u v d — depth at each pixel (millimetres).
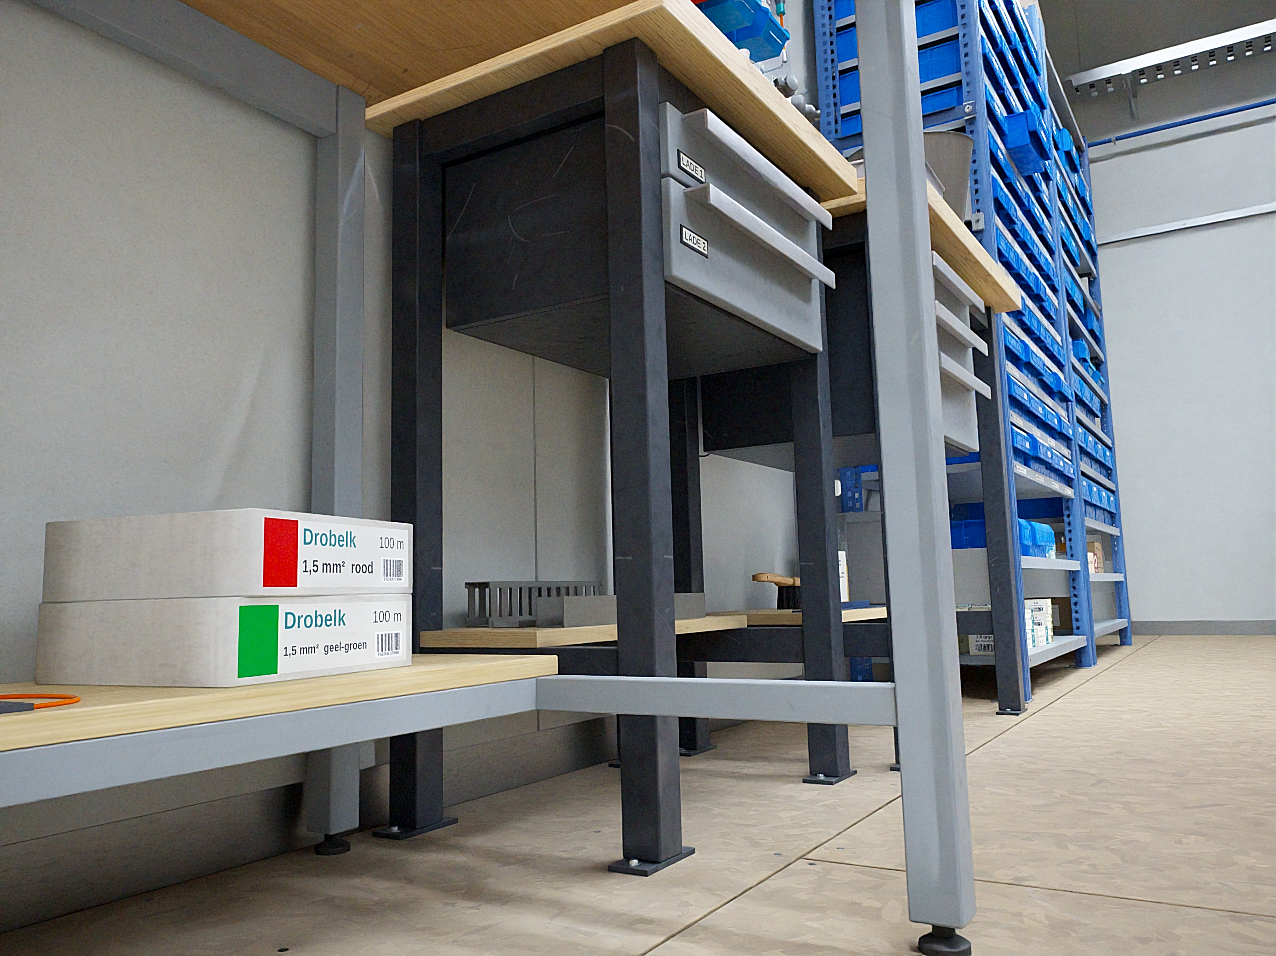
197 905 881
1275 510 4588
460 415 1365
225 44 1021
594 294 1113
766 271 1281
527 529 1469
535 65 1119
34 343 888
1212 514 4720
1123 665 3125
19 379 874
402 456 1188
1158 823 1083
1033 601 2744
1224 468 4712
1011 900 833
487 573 1383
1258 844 987
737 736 1820
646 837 964
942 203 1629
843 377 1608
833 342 1623
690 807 1228
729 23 1968
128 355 963
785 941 751
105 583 737
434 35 1054
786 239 1259
